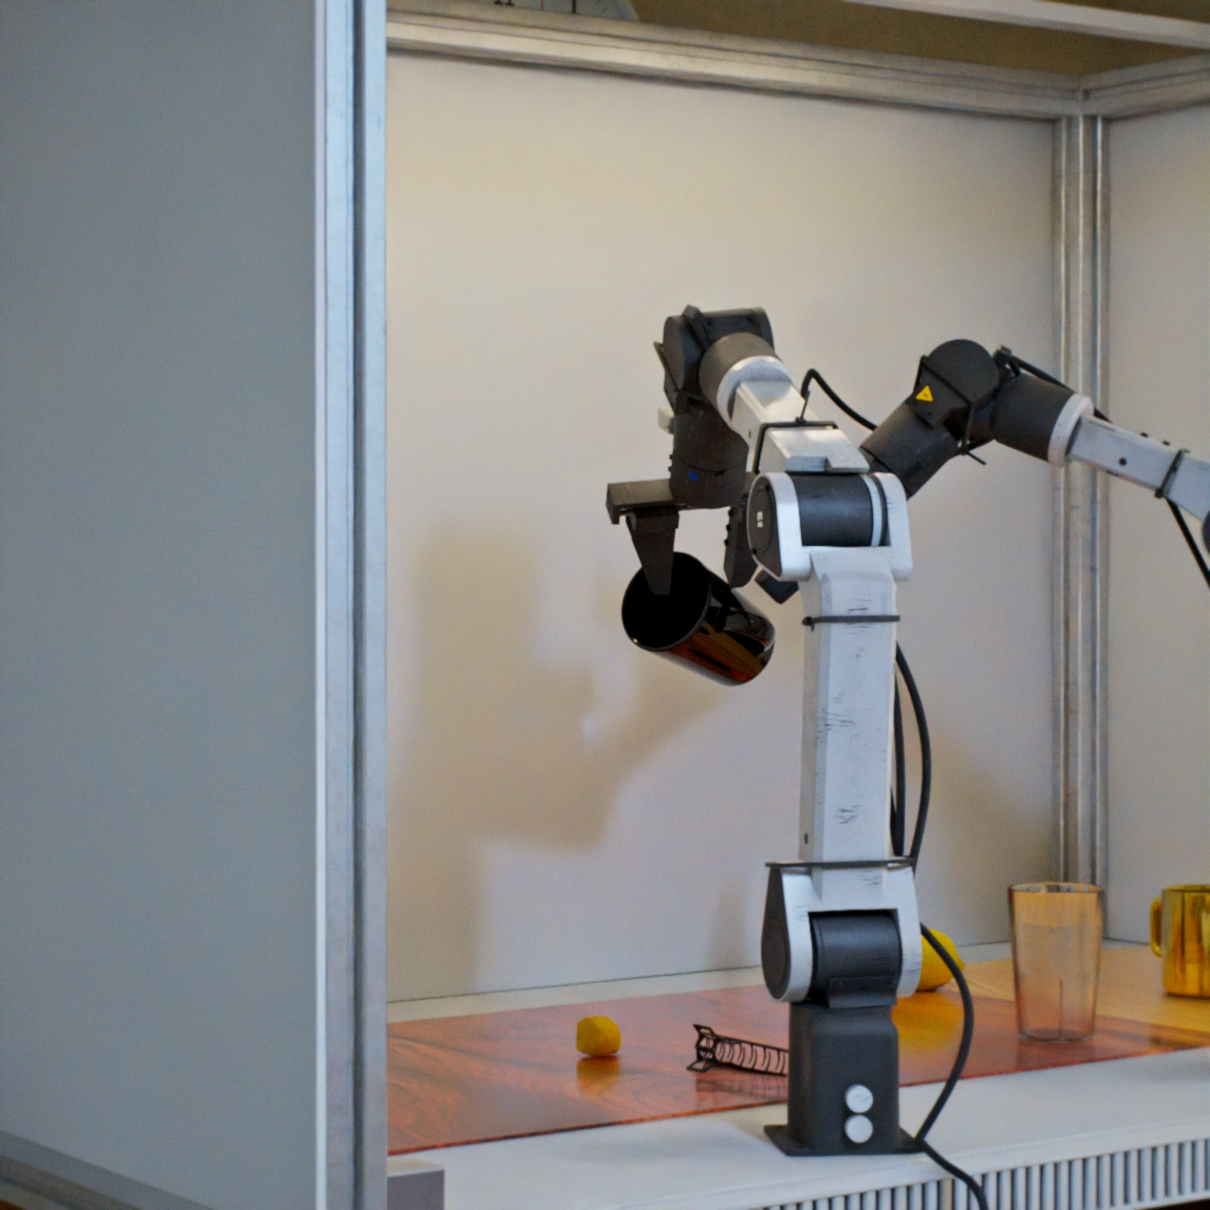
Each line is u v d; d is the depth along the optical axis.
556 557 2.723
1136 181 3.020
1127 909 3.039
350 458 1.719
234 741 1.776
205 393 1.802
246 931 1.767
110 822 1.910
